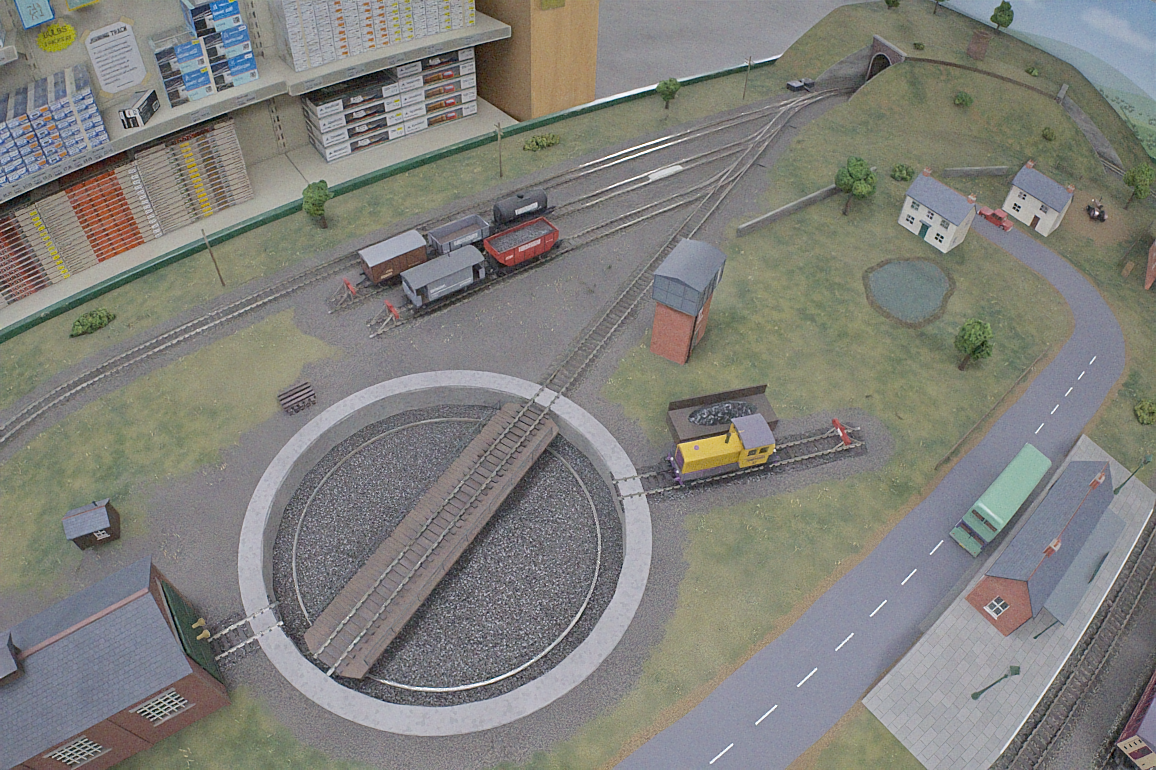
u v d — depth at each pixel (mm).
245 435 614
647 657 487
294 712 444
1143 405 653
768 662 483
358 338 707
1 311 1695
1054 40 1212
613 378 677
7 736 329
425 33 2115
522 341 709
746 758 433
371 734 438
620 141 1008
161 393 645
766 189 932
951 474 603
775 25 3902
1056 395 677
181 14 1757
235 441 609
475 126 2405
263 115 2146
